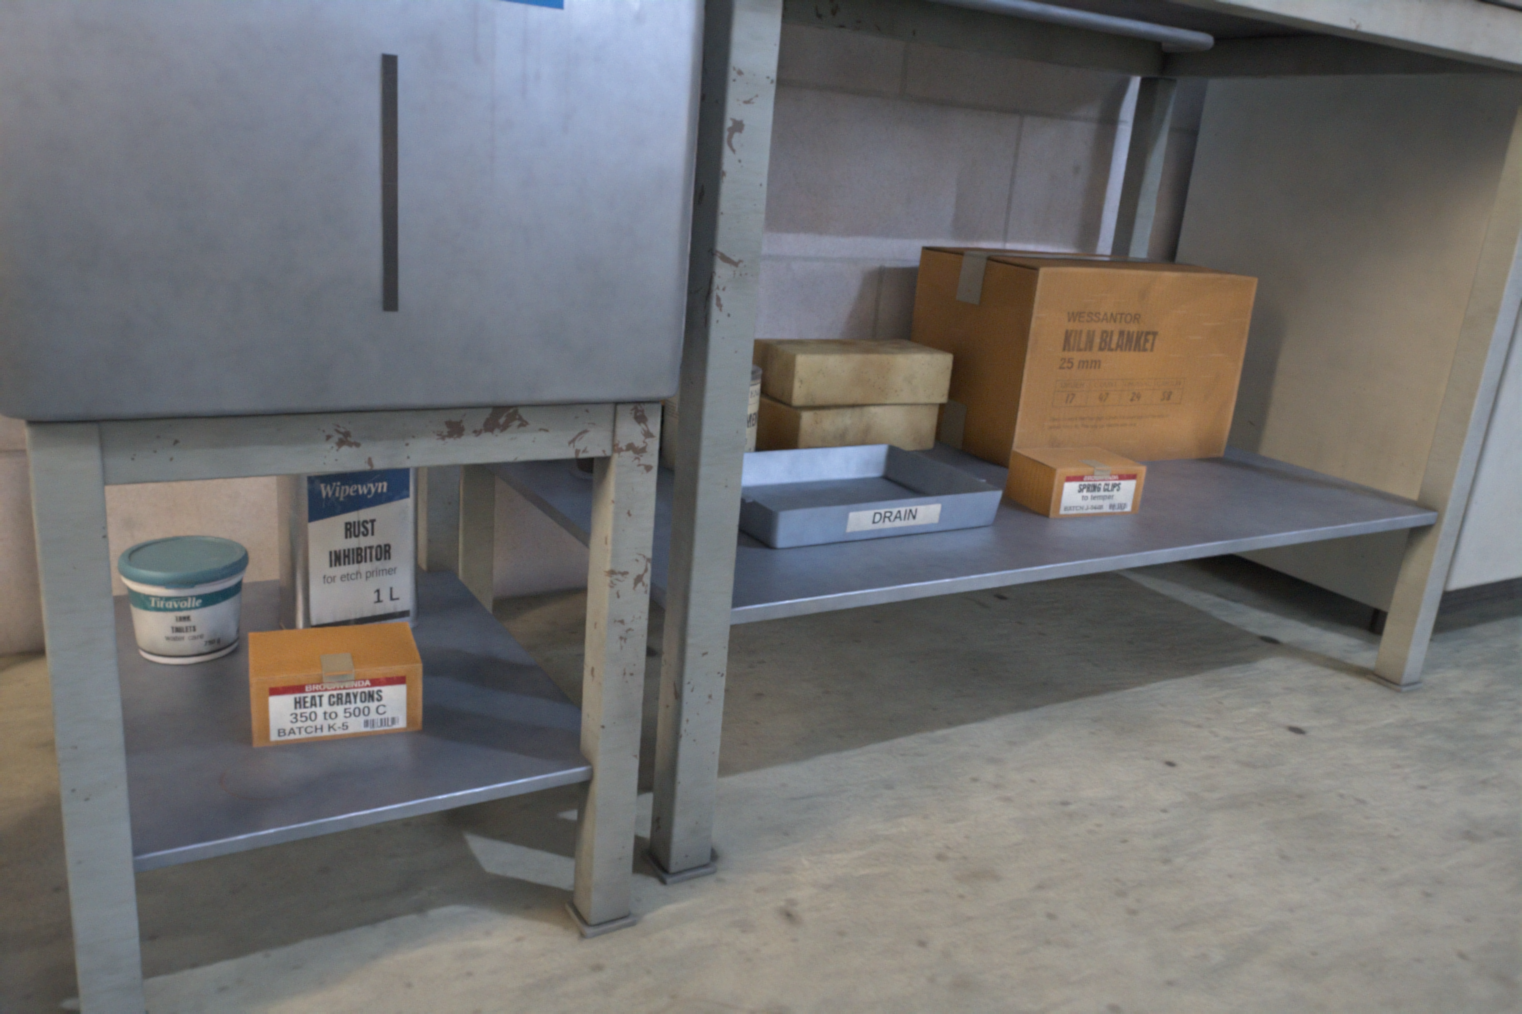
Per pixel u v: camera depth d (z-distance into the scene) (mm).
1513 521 1628
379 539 1055
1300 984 934
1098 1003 893
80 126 592
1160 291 1514
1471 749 1370
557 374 758
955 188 1742
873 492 1319
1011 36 1603
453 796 833
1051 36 1637
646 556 846
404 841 1020
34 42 572
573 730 936
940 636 1567
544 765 880
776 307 1648
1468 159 1529
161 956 858
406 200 680
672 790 974
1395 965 968
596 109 721
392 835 1027
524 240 722
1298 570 1783
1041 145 1799
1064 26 1643
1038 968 927
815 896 993
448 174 688
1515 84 1474
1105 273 1466
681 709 950
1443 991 941
